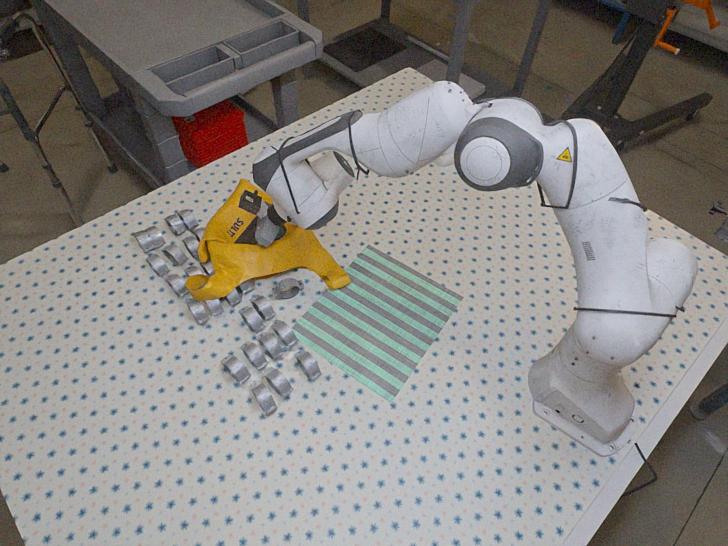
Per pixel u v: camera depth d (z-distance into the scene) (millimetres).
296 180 890
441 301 1137
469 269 1201
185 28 1764
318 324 1086
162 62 1522
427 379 1017
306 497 869
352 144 788
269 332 1070
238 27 1784
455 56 2072
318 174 973
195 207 1291
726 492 1612
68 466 884
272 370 988
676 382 1037
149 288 1128
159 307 1098
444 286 1164
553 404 961
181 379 995
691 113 2852
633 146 2729
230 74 1503
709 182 2567
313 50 1644
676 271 727
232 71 1594
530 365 1047
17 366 998
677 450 1691
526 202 1355
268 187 897
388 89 1667
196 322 1078
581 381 883
